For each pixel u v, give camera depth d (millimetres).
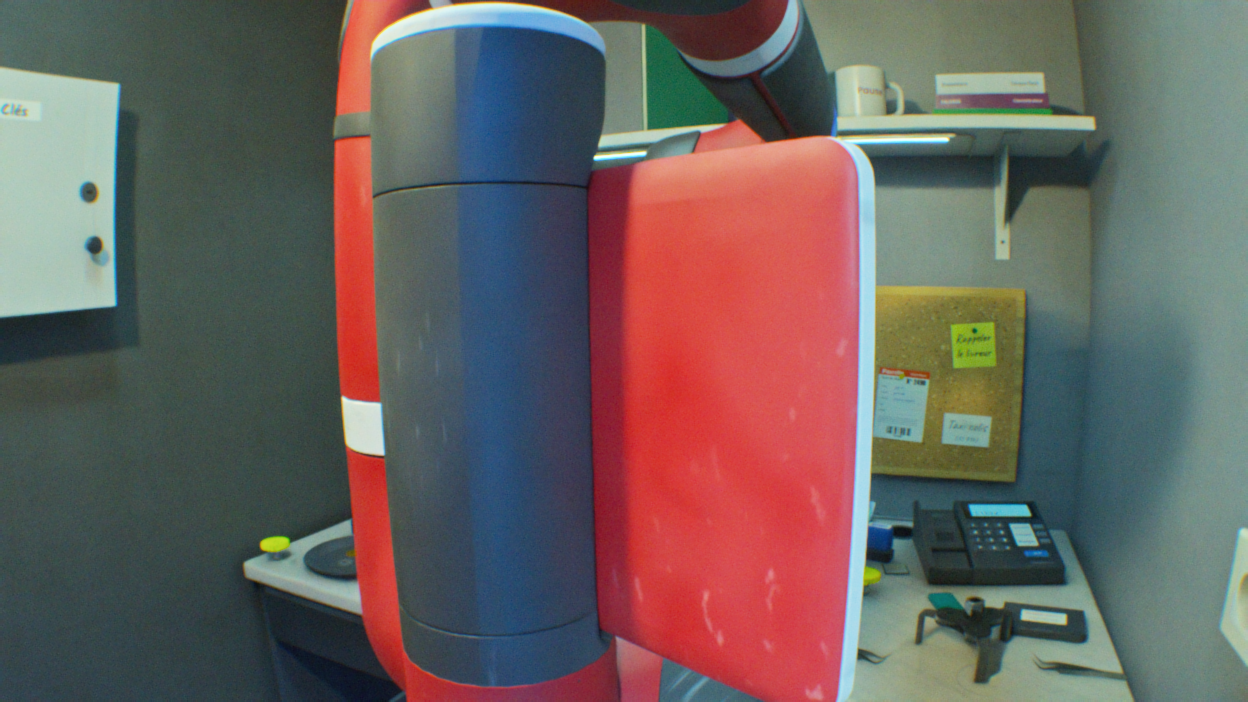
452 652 228
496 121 206
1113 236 936
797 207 180
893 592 971
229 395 1086
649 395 221
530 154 211
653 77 1221
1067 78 1074
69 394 818
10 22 677
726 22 388
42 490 776
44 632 763
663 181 211
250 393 1126
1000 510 1087
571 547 233
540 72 209
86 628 825
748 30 404
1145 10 664
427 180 209
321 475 1281
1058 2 1056
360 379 402
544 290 218
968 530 1050
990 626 764
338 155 394
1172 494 647
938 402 1233
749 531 200
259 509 1145
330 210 1274
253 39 1060
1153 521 704
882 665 777
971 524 1059
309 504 1253
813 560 188
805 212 179
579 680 240
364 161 383
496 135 207
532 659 229
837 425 180
